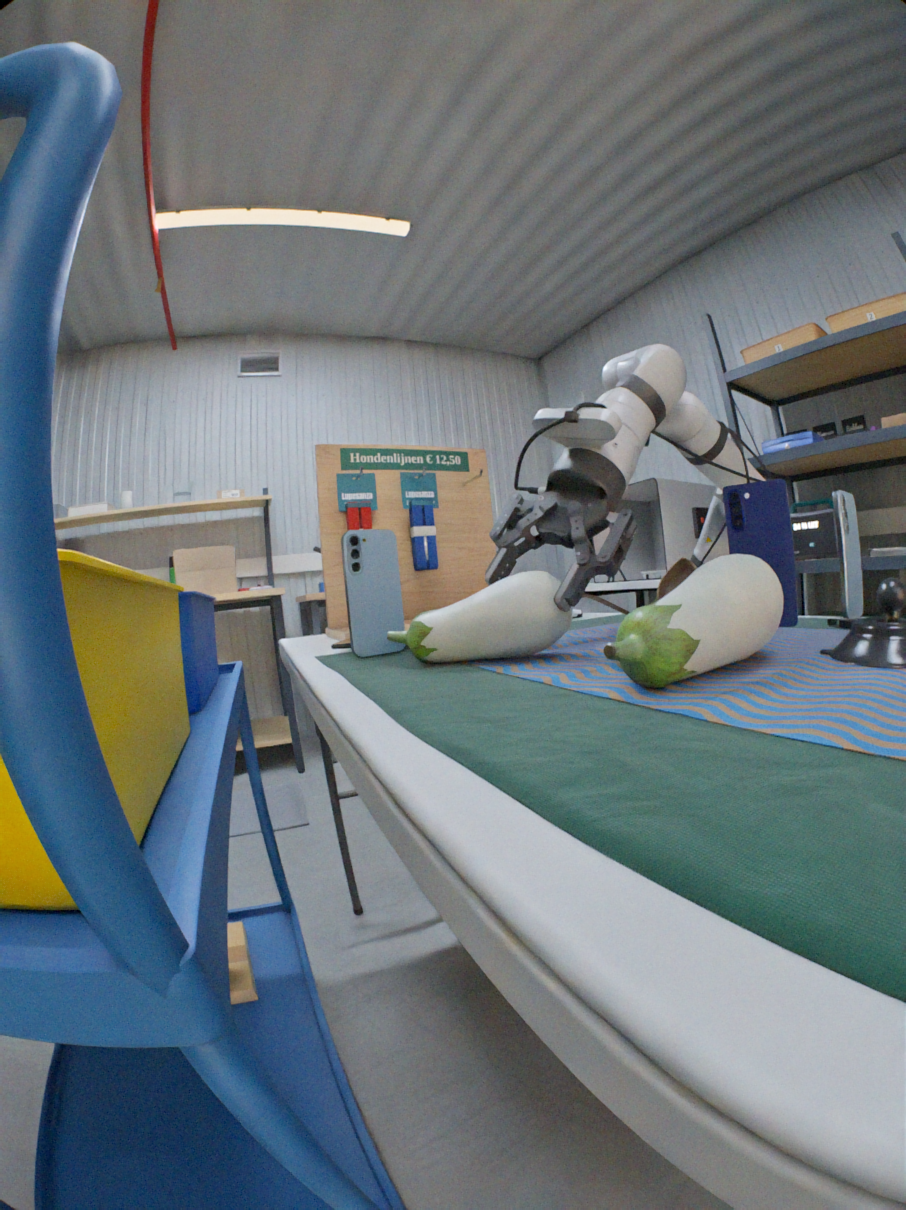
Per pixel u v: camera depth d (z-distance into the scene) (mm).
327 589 906
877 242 976
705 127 964
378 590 557
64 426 2076
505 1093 484
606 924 81
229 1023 97
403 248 1976
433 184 1497
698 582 279
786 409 1756
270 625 2720
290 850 1381
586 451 416
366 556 548
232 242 1642
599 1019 65
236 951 644
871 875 65
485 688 325
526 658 433
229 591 2048
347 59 715
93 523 2116
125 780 176
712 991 55
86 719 74
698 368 2178
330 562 907
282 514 2733
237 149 1048
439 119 1090
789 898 70
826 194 1067
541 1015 82
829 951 51
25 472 55
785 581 430
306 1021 520
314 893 1136
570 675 332
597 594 2608
